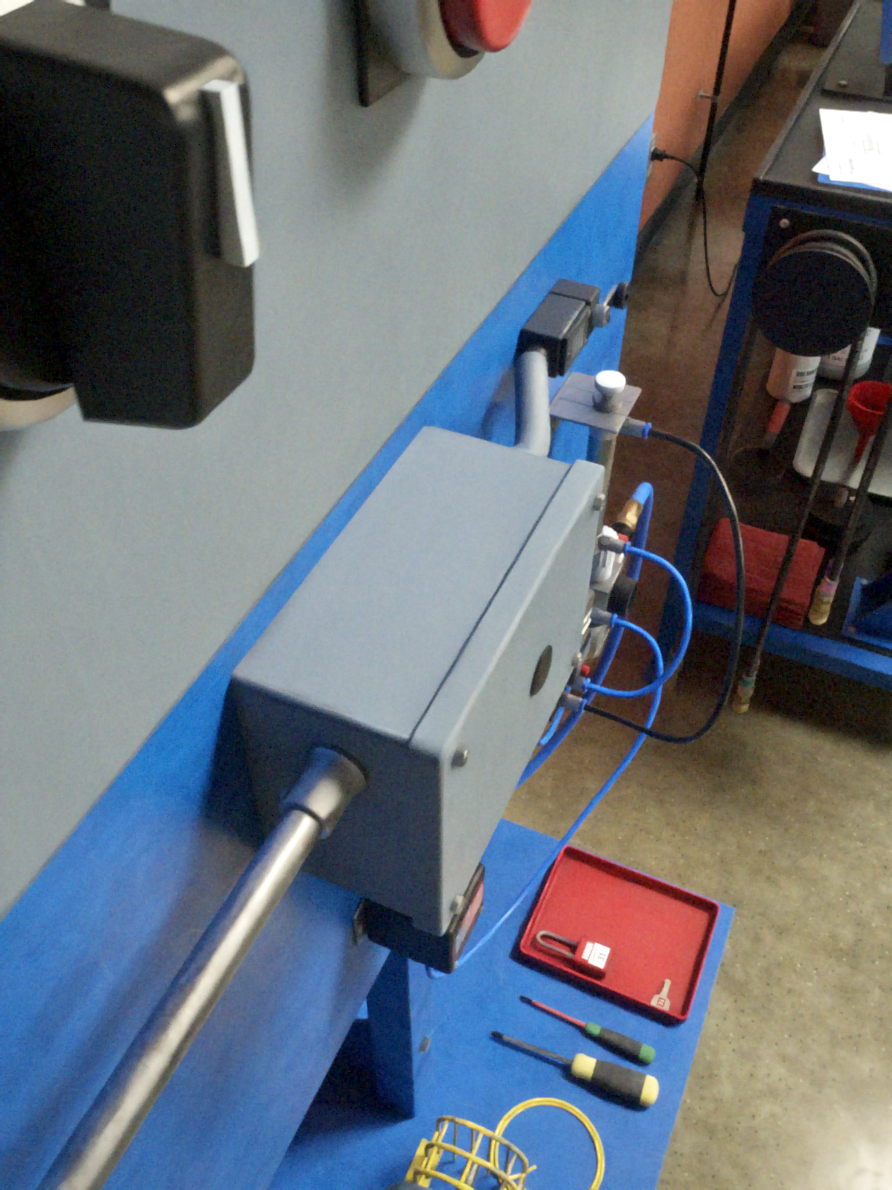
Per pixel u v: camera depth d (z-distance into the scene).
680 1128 1.409
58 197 0.064
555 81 0.183
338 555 0.500
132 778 0.401
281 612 0.475
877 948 1.588
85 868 0.390
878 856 1.696
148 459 0.106
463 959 0.893
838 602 1.850
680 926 1.401
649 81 0.239
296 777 0.481
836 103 1.472
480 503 0.527
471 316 0.179
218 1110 0.599
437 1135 1.152
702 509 1.679
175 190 0.061
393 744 0.429
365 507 0.525
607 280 0.852
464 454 0.554
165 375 0.071
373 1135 1.221
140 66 0.058
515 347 0.680
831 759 1.826
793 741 1.852
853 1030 1.502
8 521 0.090
